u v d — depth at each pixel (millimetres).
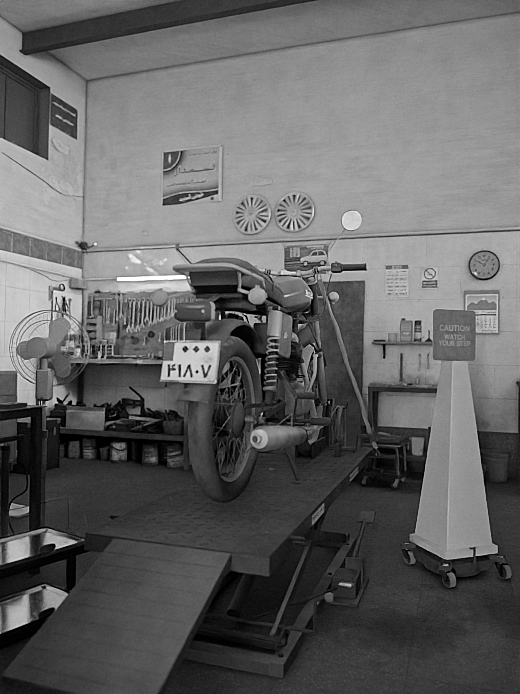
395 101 5594
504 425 5211
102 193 6617
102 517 3767
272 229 5961
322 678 1904
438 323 2902
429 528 2887
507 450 5191
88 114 6703
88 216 6669
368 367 5608
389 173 5597
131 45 5937
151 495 4381
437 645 2132
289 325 2461
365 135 5679
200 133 6244
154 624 1422
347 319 5624
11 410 2588
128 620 1443
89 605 1503
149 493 4444
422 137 5506
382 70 5640
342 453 3368
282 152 5945
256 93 6050
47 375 3094
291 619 2337
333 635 2204
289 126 5928
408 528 3614
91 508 3982
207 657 1988
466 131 5380
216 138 6183
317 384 3476
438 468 2878
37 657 1360
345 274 5700
